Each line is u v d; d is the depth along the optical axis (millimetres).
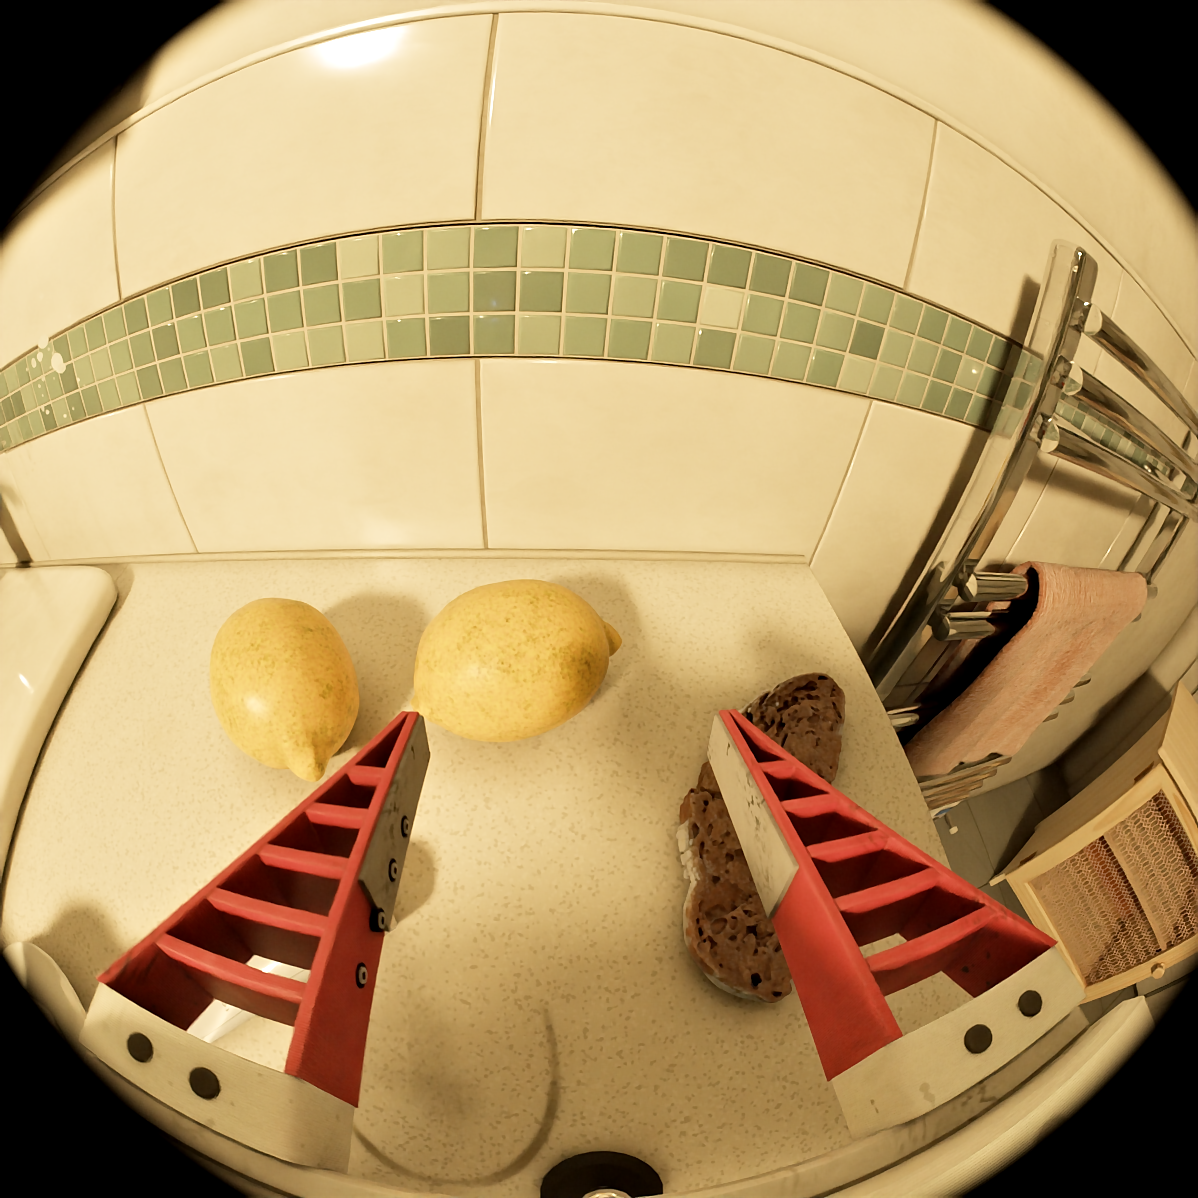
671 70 143
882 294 230
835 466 315
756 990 137
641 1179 80
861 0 92
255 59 90
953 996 133
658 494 322
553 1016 139
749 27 123
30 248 93
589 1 114
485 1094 110
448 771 217
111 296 158
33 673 168
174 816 165
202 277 177
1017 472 235
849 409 285
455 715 194
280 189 158
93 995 73
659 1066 125
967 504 273
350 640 269
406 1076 110
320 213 175
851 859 67
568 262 218
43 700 163
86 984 75
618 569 340
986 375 263
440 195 183
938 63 114
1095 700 812
